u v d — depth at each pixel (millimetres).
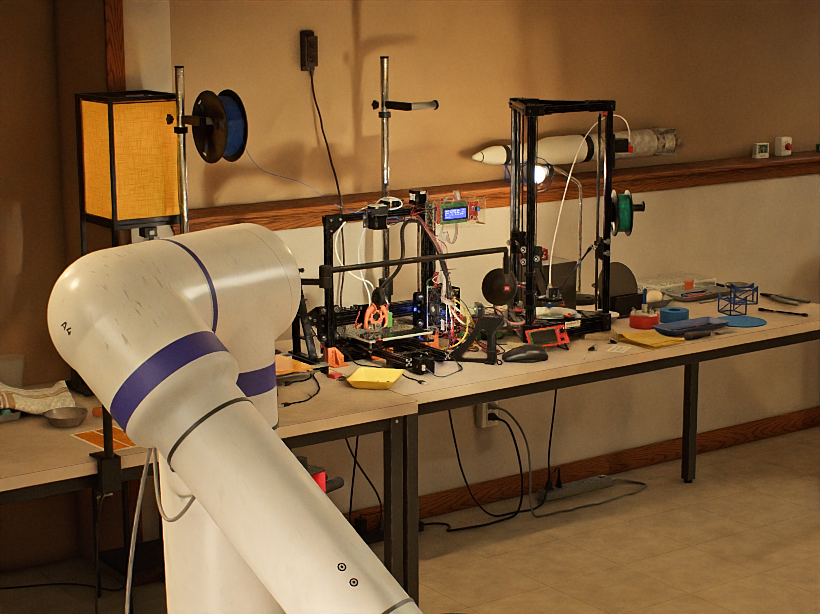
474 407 5761
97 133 4638
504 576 5152
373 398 4344
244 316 1710
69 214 5092
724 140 6475
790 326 5220
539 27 5850
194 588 1760
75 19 4889
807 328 5269
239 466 1537
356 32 5411
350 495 5511
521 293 5165
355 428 4262
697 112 6366
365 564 1514
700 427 6439
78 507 5308
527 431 5922
